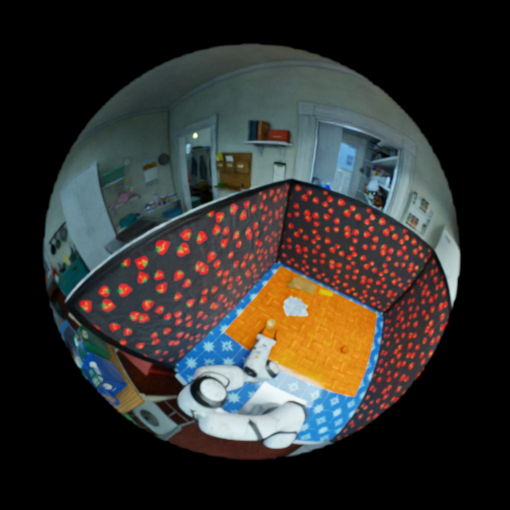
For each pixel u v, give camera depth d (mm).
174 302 456
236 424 156
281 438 124
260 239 846
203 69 419
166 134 1691
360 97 309
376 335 689
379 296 802
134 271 287
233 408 425
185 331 575
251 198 597
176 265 411
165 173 2158
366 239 724
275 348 737
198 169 4394
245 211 603
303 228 997
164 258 362
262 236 852
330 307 950
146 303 347
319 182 2512
